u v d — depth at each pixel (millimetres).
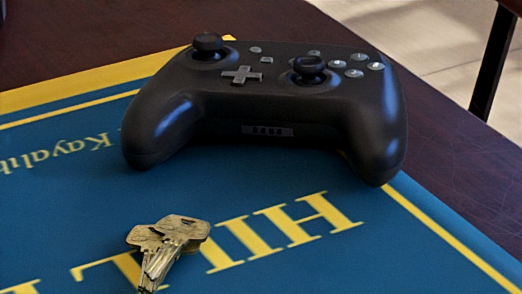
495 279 703
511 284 699
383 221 749
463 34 2694
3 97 875
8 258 726
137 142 781
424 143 819
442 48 2645
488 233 739
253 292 698
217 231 744
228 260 722
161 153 789
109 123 844
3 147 823
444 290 696
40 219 757
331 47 846
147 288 687
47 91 880
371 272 710
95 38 945
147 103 795
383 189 776
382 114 775
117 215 759
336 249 728
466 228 742
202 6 984
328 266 715
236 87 804
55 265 720
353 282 703
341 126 785
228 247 731
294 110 795
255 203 767
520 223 747
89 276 712
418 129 833
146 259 710
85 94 876
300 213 757
